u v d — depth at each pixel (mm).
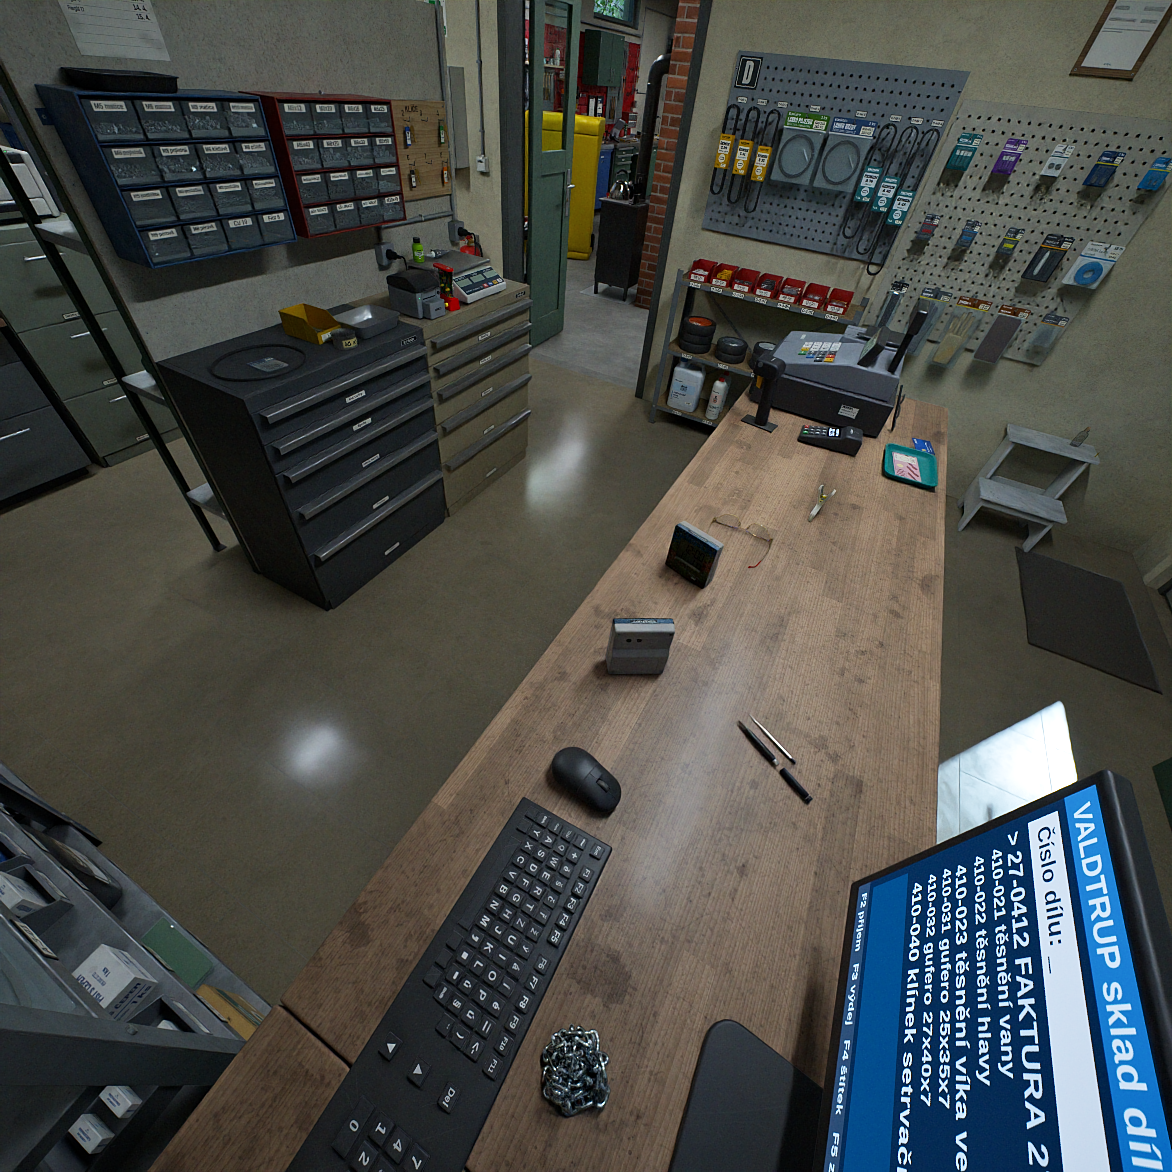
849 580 1103
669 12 8935
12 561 2145
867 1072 411
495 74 2946
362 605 2131
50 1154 639
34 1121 461
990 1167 287
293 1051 520
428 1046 520
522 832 674
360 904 614
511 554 2427
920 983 403
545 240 3804
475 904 609
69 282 1547
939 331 2658
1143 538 2784
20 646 1863
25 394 2238
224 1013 973
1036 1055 293
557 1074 512
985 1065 319
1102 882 305
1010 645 2273
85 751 1617
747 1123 501
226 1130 479
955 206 2374
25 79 1132
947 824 1677
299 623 2039
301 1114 490
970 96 2159
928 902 439
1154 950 267
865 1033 435
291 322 1730
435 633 2059
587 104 7984
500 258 3601
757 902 650
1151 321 2294
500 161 3208
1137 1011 257
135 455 2725
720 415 3326
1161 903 284
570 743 783
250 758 1644
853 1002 469
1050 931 321
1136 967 267
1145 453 2571
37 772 1561
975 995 350
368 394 1815
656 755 781
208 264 1574
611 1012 562
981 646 2254
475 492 2703
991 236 2361
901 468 1457
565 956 594
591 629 947
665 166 4381
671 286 3171
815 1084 525
